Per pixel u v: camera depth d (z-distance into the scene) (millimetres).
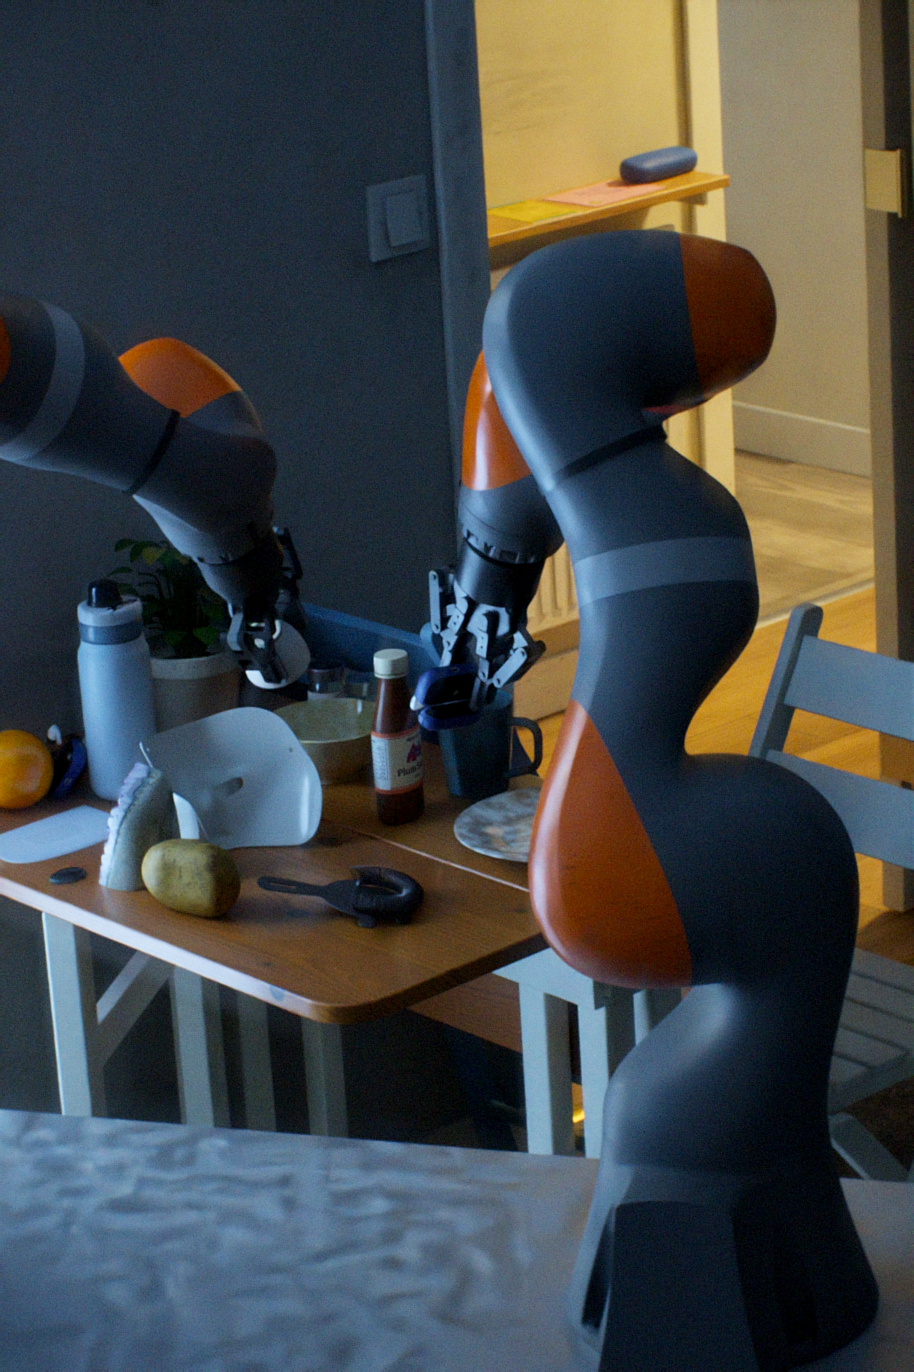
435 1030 4749
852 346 7647
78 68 4112
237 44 4248
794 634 4322
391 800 3925
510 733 3987
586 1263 3028
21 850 3925
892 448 5354
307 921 3710
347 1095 4671
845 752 6225
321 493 4457
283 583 3631
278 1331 3061
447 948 3628
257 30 4263
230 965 3620
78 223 4152
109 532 4262
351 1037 4656
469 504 3420
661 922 2872
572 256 2961
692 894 2866
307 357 4402
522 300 2954
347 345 4438
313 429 4429
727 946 2885
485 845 3825
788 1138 2948
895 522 5387
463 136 4476
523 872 3795
